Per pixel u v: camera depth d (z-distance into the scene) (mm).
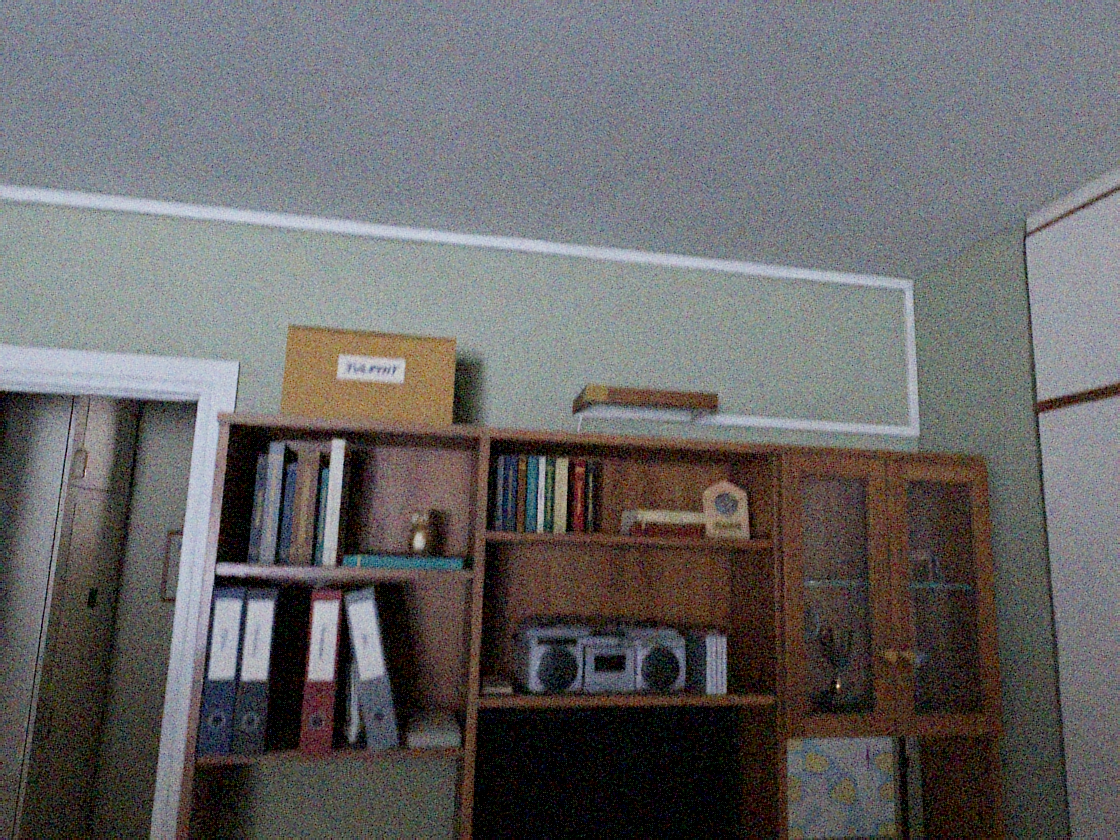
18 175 1786
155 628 3240
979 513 1877
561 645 1677
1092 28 1200
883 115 1449
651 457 1963
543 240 2073
